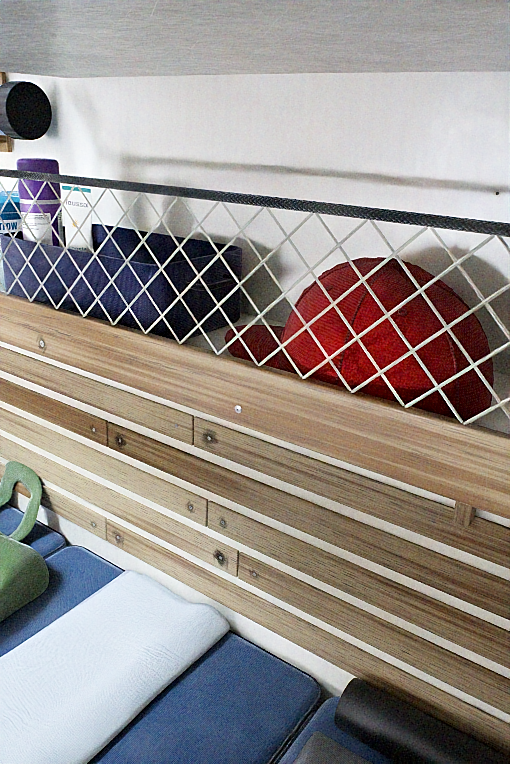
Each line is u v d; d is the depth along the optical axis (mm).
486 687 711
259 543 859
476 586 683
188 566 964
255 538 861
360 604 795
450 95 565
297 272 711
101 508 1056
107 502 1041
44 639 892
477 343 504
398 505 712
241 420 532
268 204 460
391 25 342
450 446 427
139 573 1057
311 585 831
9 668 839
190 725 783
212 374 537
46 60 608
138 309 621
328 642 836
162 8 322
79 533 1131
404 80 584
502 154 554
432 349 480
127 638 898
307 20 339
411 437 443
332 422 479
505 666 689
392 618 771
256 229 727
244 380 518
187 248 754
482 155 563
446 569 699
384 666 791
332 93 628
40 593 981
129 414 943
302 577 840
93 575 1040
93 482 1049
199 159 746
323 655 849
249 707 812
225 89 698
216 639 904
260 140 691
